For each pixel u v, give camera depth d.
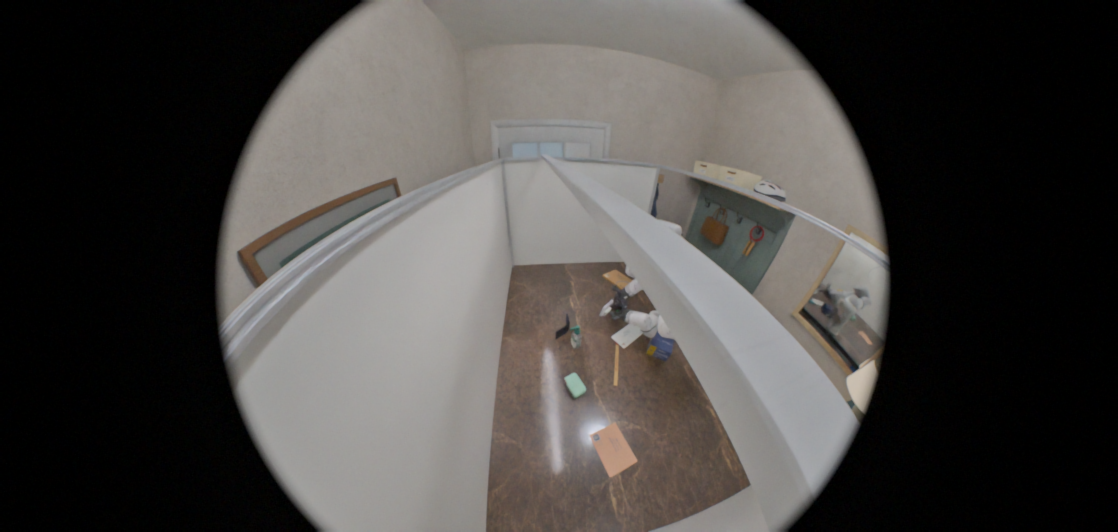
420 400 0.317
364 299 0.217
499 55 1.164
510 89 1.346
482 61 1.179
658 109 1.468
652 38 0.899
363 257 0.216
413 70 0.629
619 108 1.476
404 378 0.283
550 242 1.722
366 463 0.163
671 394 0.865
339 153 0.395
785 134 0.852
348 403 0.166
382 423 0.212
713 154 1.610
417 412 0.300
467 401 0.544
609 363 1.030
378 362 0.230
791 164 0.878
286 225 0.263
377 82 0.456
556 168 0.406
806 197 0.825
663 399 0.849
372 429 0.192
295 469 0.078
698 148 1.672
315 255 0.132
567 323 1.198
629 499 0.536
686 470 0.587
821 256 0.777
